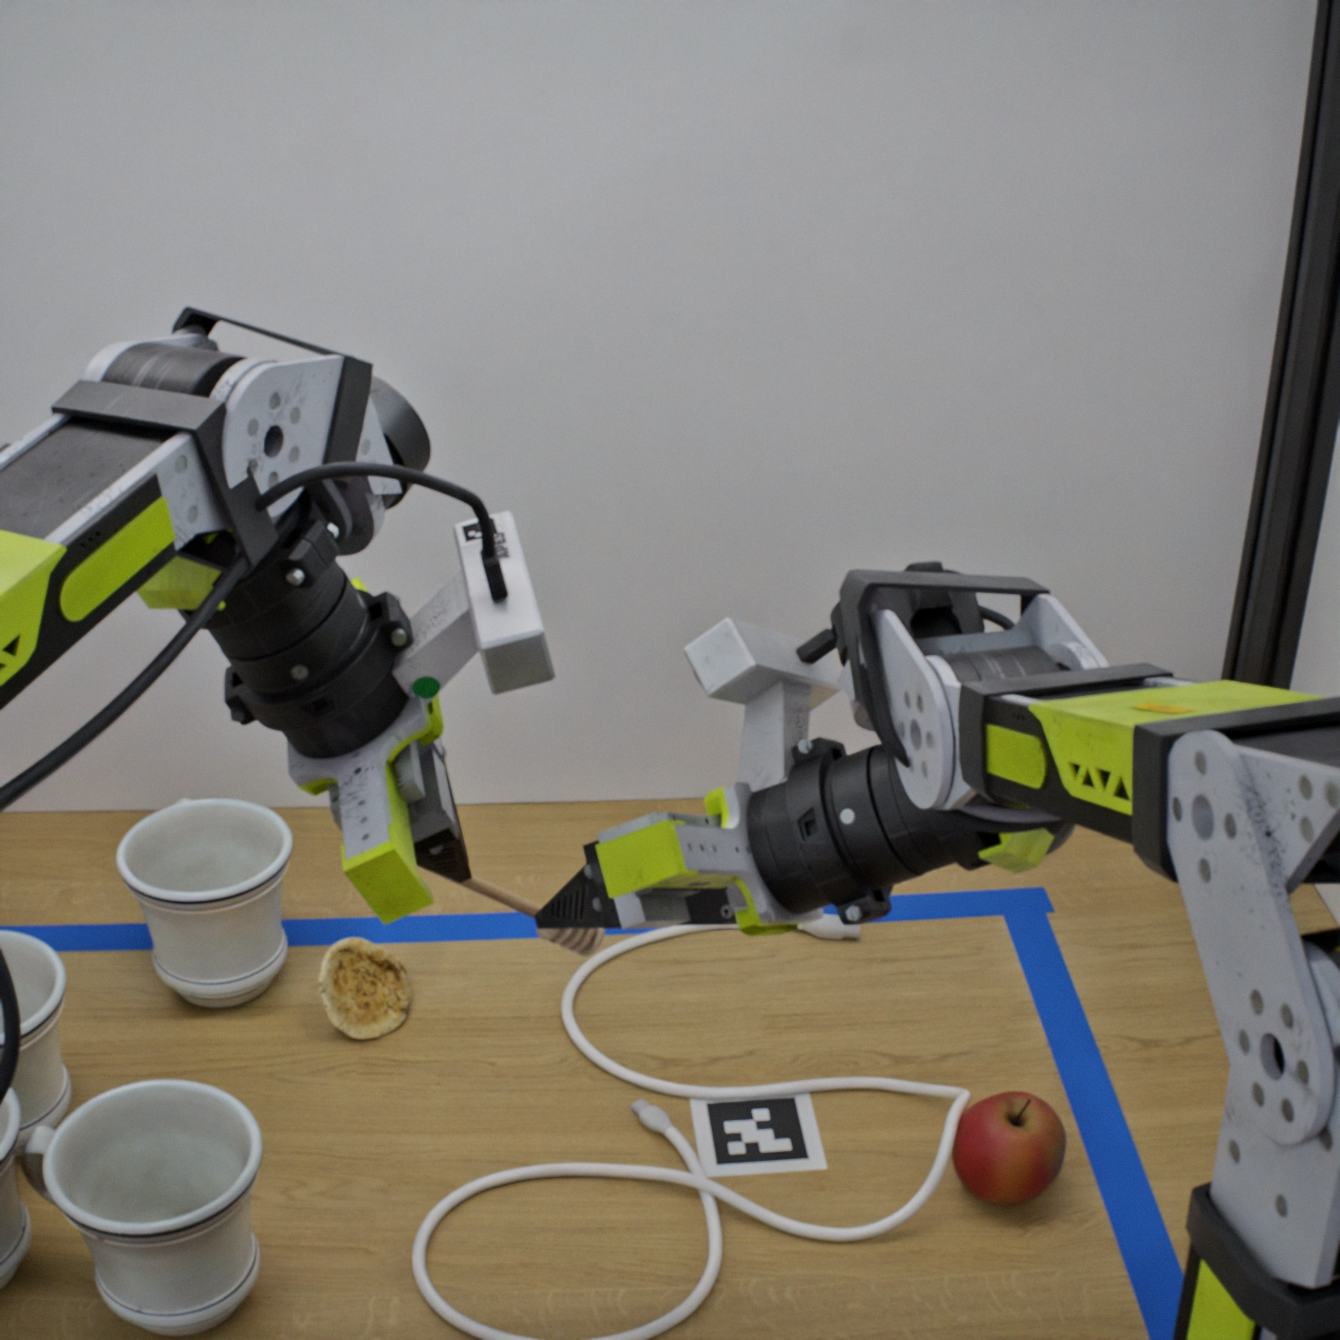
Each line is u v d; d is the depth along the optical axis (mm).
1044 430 1201
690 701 1290
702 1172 979
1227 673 1289
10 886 1223
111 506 541
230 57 1050
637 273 1134
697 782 1324
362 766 689
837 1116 1028
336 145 1082
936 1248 935
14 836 1278
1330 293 1128
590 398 1174
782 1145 1007
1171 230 1135
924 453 1205
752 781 747
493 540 668
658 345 1158
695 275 1136
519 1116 1028
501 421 1178
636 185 1105
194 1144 902
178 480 572
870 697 678
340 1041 1085
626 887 678
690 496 1212
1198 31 1071
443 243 1117
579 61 1065
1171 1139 1005
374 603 699
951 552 1243
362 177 1093
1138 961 1155
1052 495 1225
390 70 1061
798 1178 984
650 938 1172
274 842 1113
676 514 1218
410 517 1208
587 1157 999
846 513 1224
